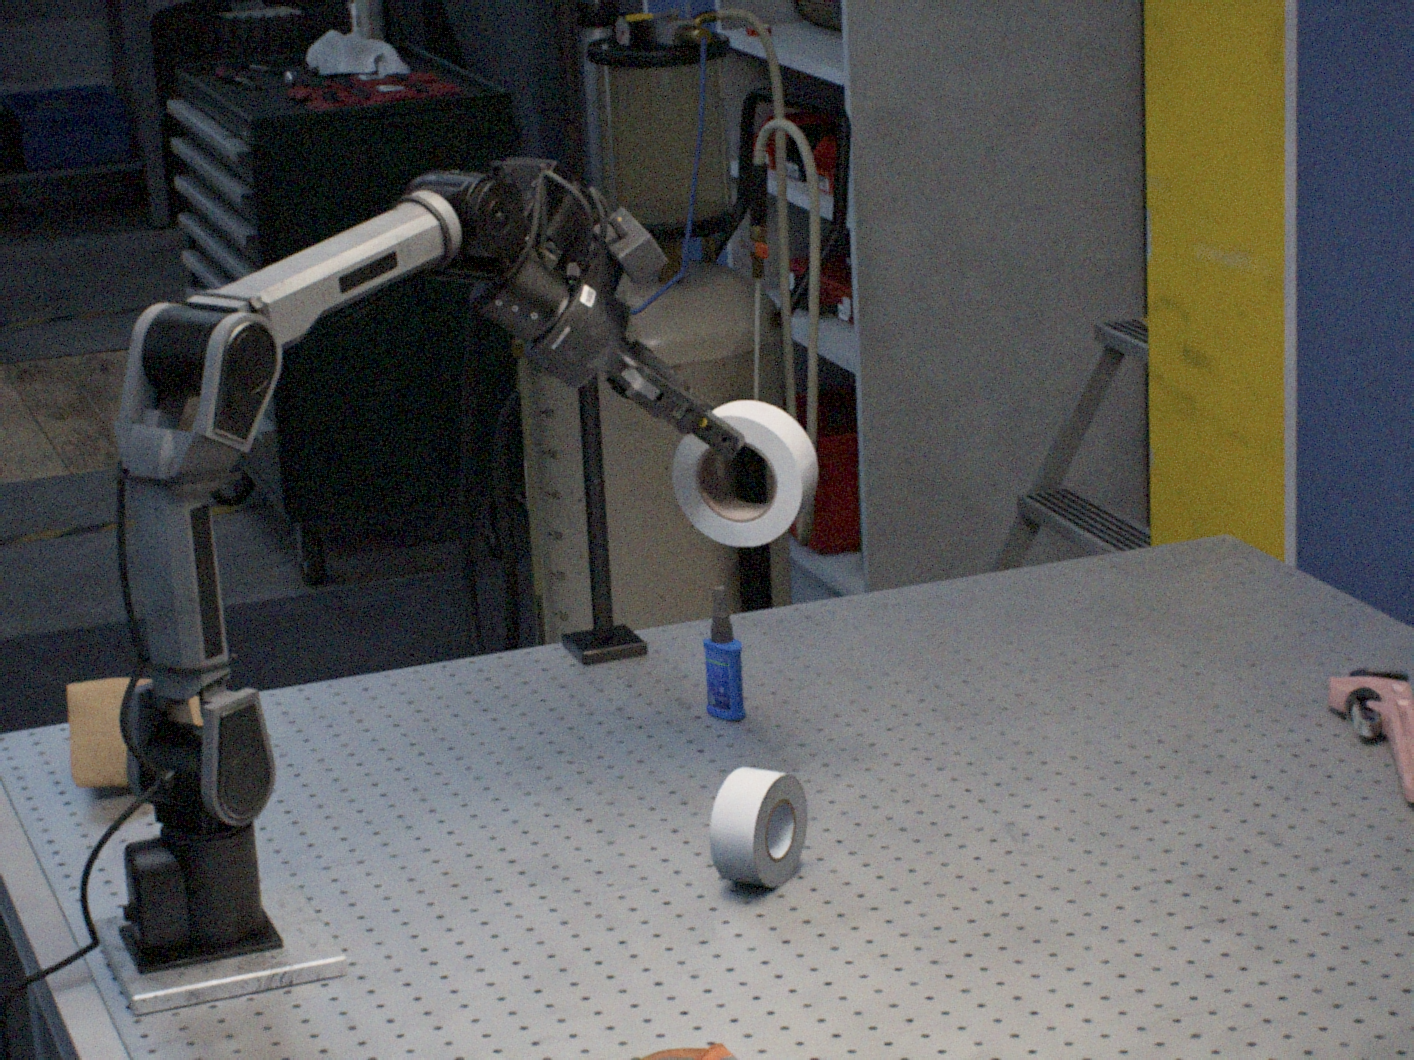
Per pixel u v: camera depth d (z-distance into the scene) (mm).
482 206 2326
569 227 2419
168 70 9249
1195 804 2431
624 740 2627
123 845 2463
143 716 2206
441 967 2216
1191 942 2193
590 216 2388
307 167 5608
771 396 4637
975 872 2327
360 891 2352
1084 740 2573
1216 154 3751
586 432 2783
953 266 5038
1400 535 3311
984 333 5085
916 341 5050
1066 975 2152
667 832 2431
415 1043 2103
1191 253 3845
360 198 5653
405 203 2317
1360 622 2817
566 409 4568
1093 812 2426
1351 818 2389
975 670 2748
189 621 2157
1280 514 3726
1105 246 5117
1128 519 4395
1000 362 5107
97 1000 2201
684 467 2476
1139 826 2395
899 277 5013
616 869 2367
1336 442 3409
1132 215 5119
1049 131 5034
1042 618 2872
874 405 5054
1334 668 2707
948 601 2932
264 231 5606
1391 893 2255
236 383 2135
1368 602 3392
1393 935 2187
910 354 5052
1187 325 3881
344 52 6001
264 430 5742
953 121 4977
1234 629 2816
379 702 2747
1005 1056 2041
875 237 4982
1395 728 2506
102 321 8090
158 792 2203
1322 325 3402
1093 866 2327
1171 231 3886
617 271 2416
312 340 5689
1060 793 2466
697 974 2183
